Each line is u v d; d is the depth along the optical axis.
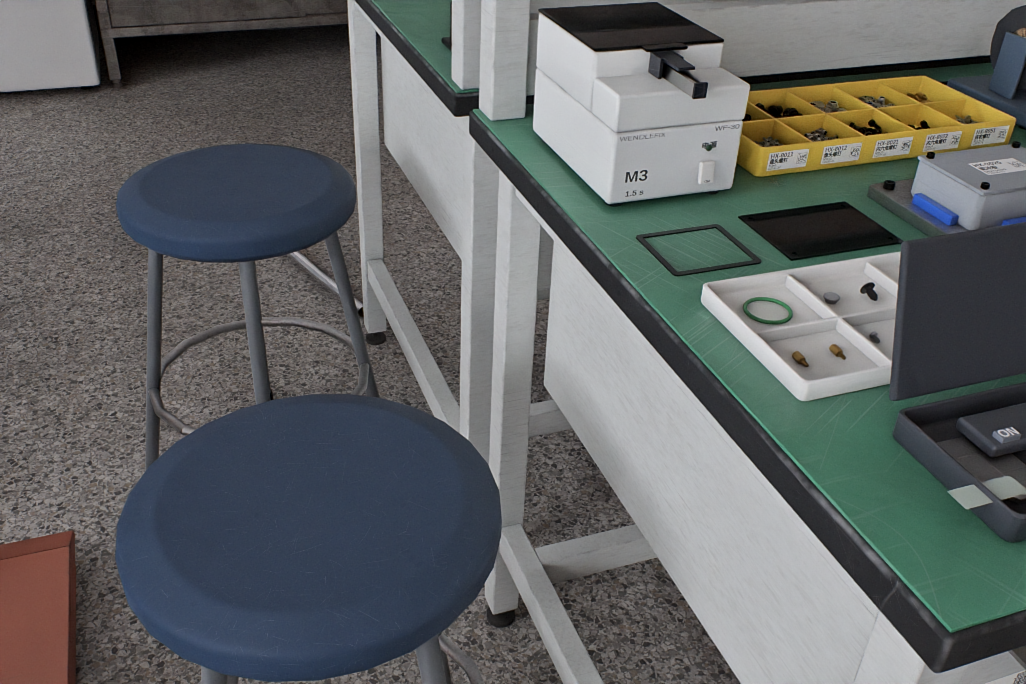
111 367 1.959
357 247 2.423
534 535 1.609
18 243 2.374
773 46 1.107
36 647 1.282
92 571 1.507
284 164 1.477
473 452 0.942
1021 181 0.818
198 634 0.750
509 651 1.411
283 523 0.840
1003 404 0.622
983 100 1.103
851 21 1.126
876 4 1.125
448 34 1.283
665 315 0.710
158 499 0.859
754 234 0.826
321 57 3.674
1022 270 0.596
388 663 1.385
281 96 3.305
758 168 0.921
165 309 2.148
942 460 0.559
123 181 2.692
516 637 1.432
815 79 1.183
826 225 0.845
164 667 1.365
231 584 0.780
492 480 0.913
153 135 2.976
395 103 1.703
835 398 0.632
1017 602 0.491
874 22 1.138
